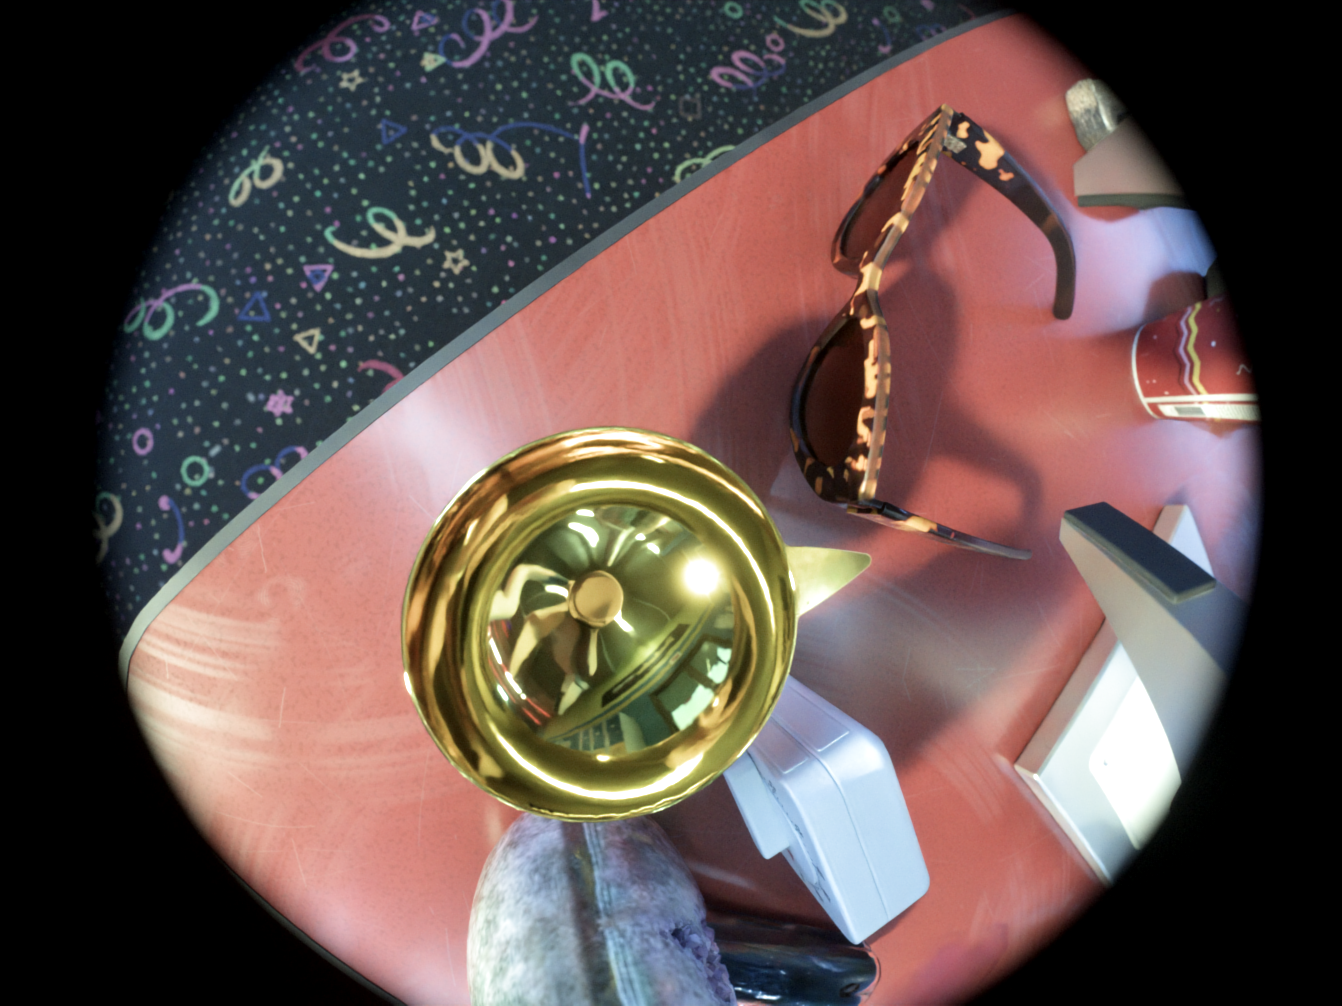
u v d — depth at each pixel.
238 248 0.743
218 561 0.143
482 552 0.123
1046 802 0.233
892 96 0.214
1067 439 0.243
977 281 0.226
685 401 0.186
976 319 0.225
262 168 0.749
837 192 0.205
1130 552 0.085
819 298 0.202
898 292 0.213
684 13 0.964
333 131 0.783
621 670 0.142
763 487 0.194
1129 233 0.265
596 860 0.124
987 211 0.229
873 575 0.208
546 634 0.138
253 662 0.145
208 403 0.734
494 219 0.864
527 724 0.125
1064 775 0.224
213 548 0.142
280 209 0.762
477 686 0.120
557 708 0.132
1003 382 0.230
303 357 0.778
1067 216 0.247
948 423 0.220
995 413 0.228
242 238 0.745
